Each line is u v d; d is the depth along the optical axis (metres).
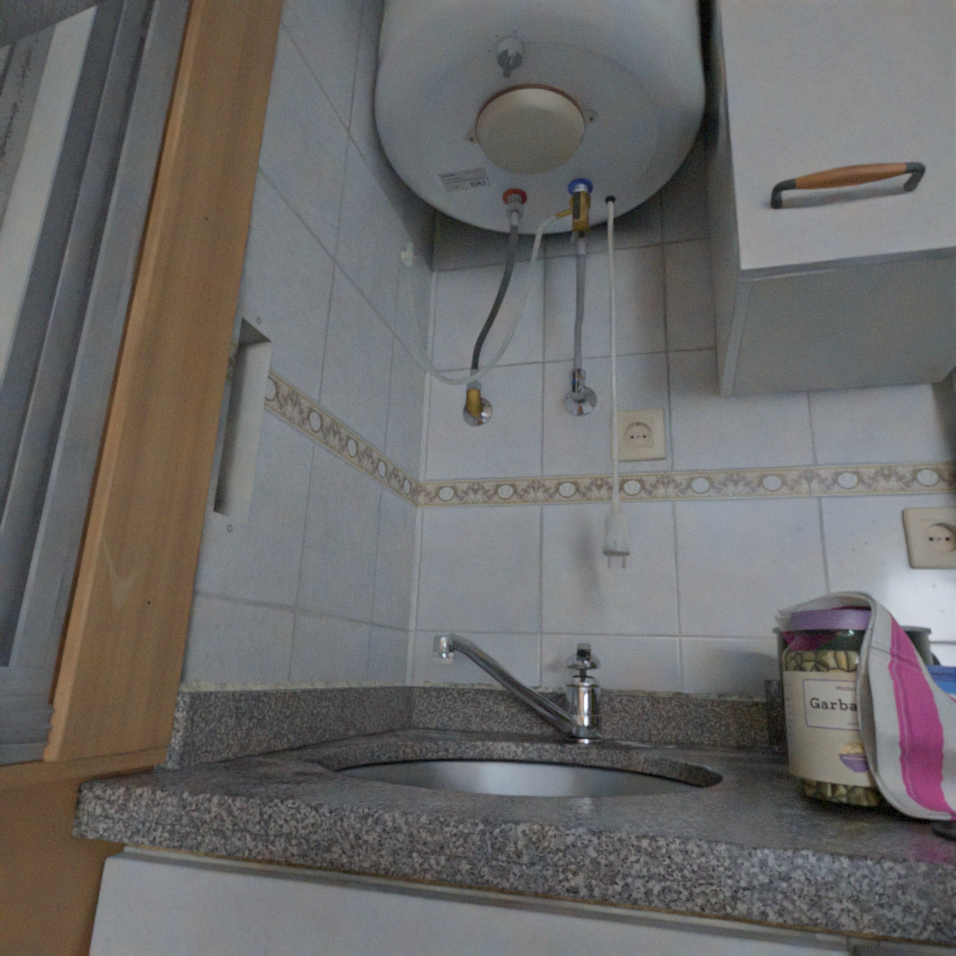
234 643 0.649
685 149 0.953
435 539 1.109
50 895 0.451
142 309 0.535
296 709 0.709
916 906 0.336
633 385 1.093
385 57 0.852
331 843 0.418
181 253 0.580
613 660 0.985
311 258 0.822
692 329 1.093
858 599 0.530
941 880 0.336
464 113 0.893
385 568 0.998
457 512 1.112
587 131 0.915
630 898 0.368
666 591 0.993
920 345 0.871
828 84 0.761
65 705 0.454
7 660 0.454
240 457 0.702
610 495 1.053
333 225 0.881
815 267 0.719
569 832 0.385
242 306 0.683
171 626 0.551
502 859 0.390
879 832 0.404
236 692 0.615
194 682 0.590
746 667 0.938
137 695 0.513
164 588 0.545
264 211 0.728
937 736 0.433
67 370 0.513
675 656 0.965
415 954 0.415
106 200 0.554
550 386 1.131
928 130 0.716
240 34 0.676
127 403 0.515
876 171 0.679
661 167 0.978
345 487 0.885
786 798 0.510
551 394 1.126
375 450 0.980
